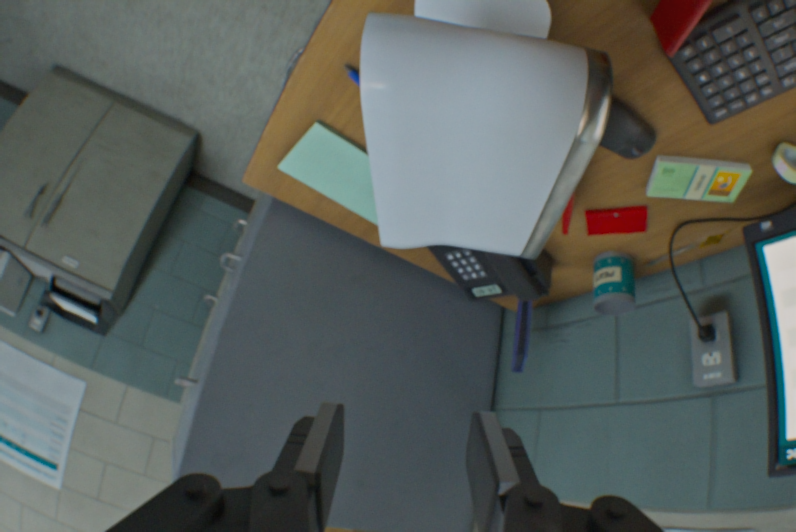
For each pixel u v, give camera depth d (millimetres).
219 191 2121
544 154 247
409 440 835
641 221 595
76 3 1043
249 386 688
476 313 1046
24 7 988
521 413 908
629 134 421
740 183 455
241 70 1370
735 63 303
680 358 631
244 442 652
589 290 868
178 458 642
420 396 883
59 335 1461
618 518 71
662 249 666
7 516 992
